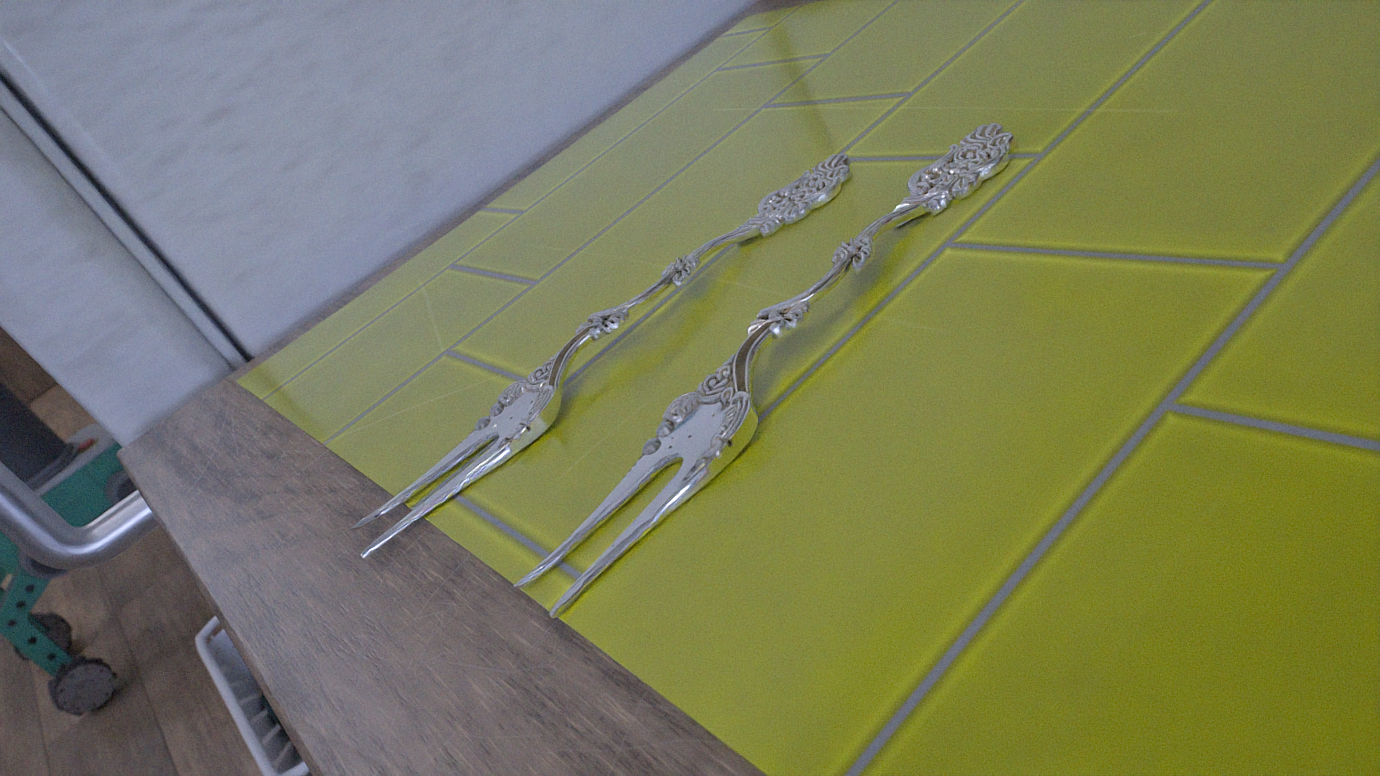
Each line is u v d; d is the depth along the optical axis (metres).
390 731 0.165
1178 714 0.108
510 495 0.206
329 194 0.396
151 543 2.781
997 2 0.313
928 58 0.302
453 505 0.214
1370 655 0.104
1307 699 0.104
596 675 0.153
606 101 0.457
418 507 0.216
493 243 0.351
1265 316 0.150
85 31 0.344
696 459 0.182
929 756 0.117
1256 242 0.164
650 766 0.135
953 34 0.308
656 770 0.134
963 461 0.153
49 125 0.357
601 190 0.344
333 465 0.261
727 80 0.382
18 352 4.687
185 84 0.363
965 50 0.293
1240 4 0.236
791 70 0.355
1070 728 0.112
